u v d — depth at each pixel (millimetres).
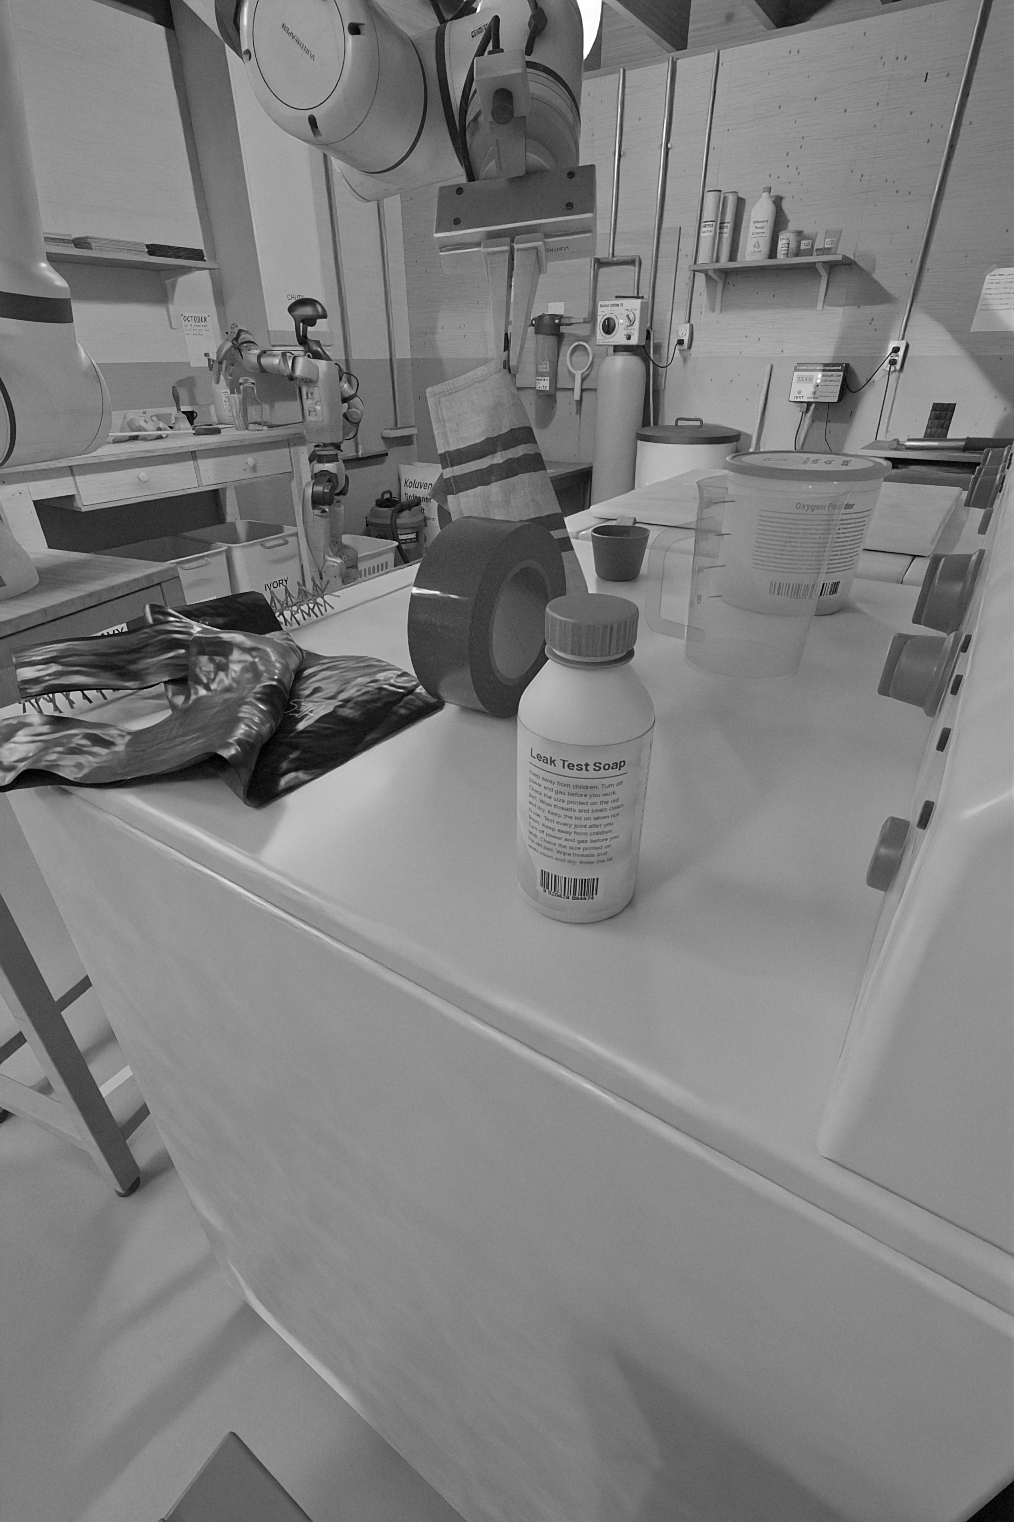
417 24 2725
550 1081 286
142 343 2853
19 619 757
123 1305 965
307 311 2524
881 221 2704
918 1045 182
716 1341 303
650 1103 255
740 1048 260
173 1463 827
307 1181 537
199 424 3054
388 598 743
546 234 553
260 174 2791
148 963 520
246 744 394
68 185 2499
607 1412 405
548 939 309
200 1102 612
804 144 2731
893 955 180
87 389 906
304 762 432
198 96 2705
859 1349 250
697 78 2824
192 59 2650
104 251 2428
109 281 2692
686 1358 324
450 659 435
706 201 2860
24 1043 1207
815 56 2607
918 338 2794
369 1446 839
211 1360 912
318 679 507
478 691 447
